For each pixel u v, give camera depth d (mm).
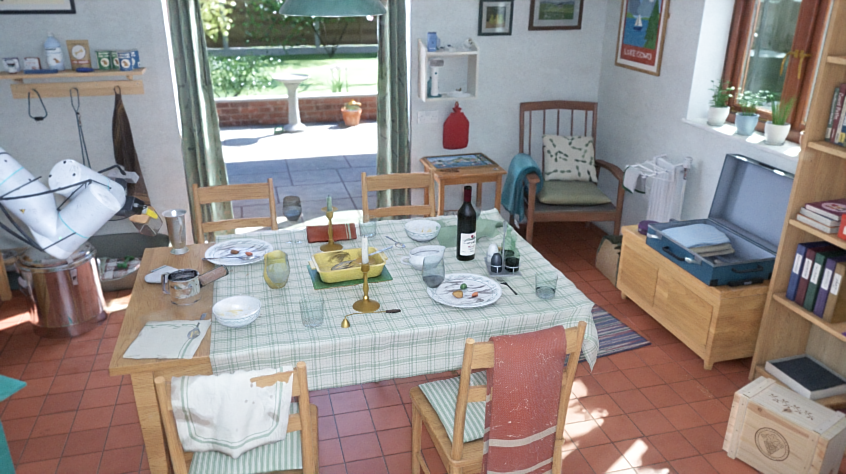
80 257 3424
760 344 3079
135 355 1951
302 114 8227
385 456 2655
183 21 3965
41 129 3987
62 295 3394
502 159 4847
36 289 3362
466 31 4433
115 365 1911
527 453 1904
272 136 7617
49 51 3787
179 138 4210
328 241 2694
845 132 2617
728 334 3151
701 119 3895
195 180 4372
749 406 2553
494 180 4382
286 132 7781
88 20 3840
